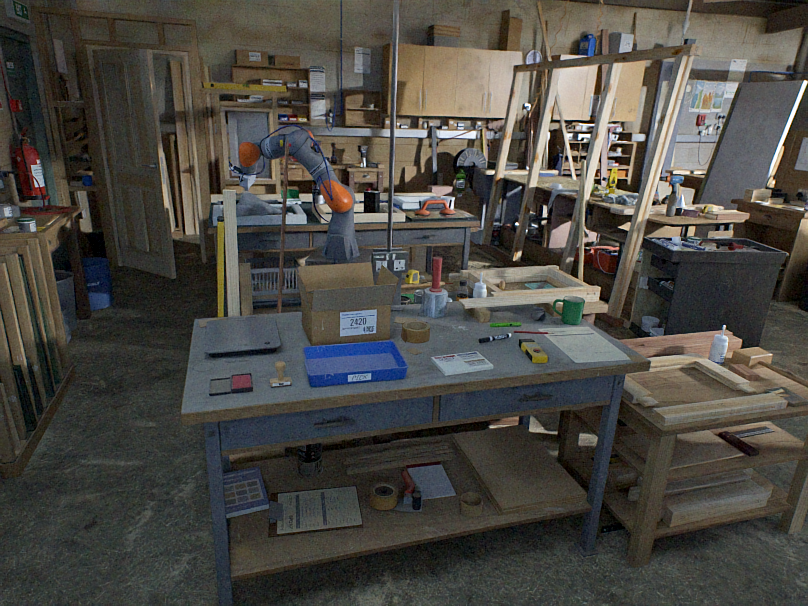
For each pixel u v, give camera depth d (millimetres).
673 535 2312
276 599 1946
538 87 7995
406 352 1886
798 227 5050
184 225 7245
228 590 1769
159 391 3278
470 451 2376
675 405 2077
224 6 6577
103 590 1962
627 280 4461
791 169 5550
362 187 7743
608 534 2301
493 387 1743
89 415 3012
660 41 8299
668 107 4049
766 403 2053
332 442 2613
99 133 5208
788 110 5606
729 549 2252
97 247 5740
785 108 5638
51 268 3157
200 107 5372
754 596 2040
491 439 2468
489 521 2030
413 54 7048
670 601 2002
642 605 1980
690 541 2284
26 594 1941
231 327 1962
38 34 4843
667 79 7999
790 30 8868
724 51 8658
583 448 2876
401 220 3953
